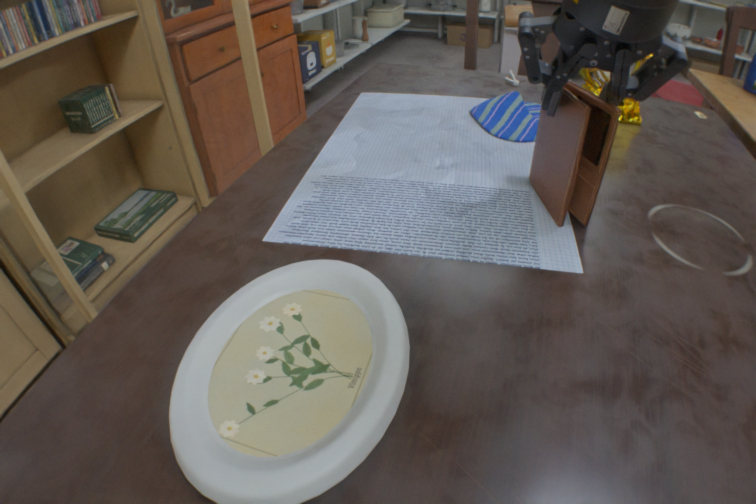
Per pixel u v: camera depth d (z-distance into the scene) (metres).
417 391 0.272
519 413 0.255
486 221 0.409
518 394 0.266
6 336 0.998
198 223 0.429
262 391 0.266
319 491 0.216
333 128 0.593
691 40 3.304
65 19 1.024
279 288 0.332
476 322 0.314
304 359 0.284
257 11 1.680
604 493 0.210
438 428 0.251
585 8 0.232
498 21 3.830
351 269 0.337
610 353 0.284
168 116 1.484
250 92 1.345
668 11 0.211
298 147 0.551
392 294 0.340
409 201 0.440
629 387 0.261
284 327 0.307
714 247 0.366
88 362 0.294
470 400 0.265
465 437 0.246
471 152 0.520
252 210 0.442
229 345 0.295
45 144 1.231
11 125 1.142
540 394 0.264
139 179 1.765
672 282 0.334
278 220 0.425
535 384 0.270
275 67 1.954
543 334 0.302
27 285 1.003
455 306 0.328
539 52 0.317
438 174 0.480
